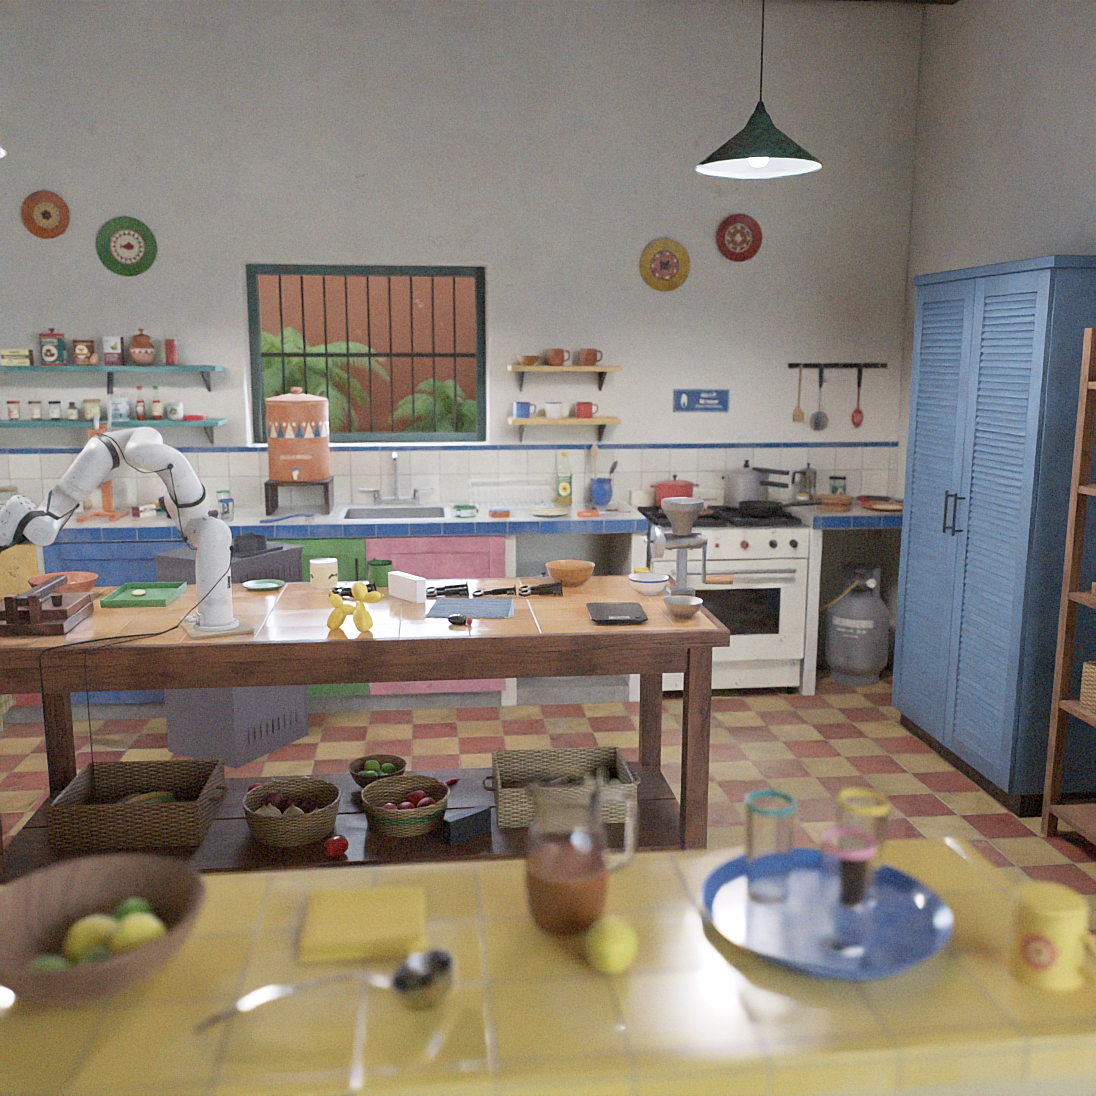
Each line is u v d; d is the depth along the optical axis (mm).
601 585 3682
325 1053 1182
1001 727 3940
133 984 1253
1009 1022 1239
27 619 3048
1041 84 4361
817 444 5682
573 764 3706
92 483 2886
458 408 6477
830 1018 1246
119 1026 1229
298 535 4840
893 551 5667
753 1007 1267
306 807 3395
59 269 5120
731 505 5392
